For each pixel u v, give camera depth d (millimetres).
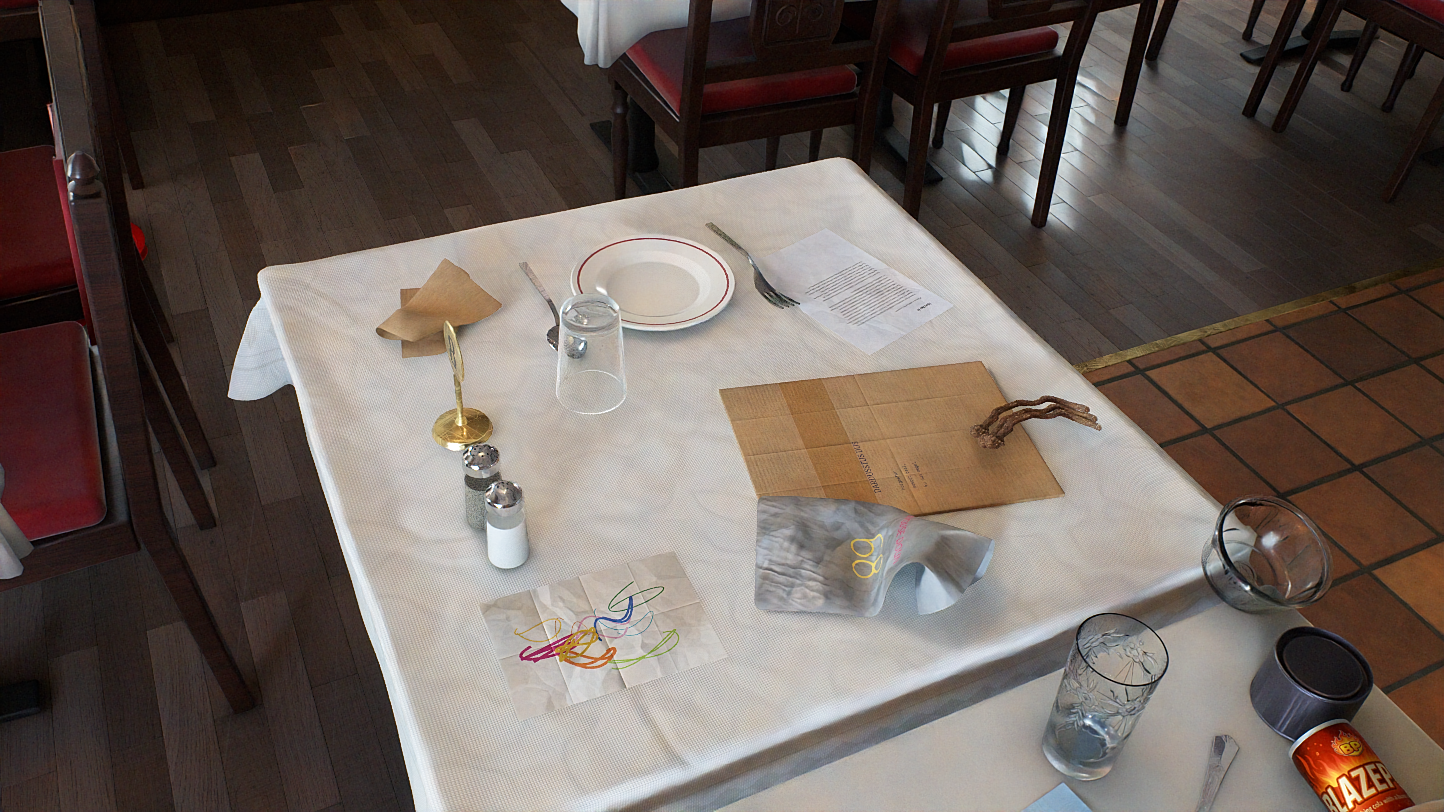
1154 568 1100
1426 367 2644
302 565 2022
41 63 3118
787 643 1017
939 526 1053
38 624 1898
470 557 1069
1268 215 3101
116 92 2732
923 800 912
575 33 3687
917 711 1043
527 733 935
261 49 3476
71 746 1739
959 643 1020
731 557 1087
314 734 1778
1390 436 2453
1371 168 3331
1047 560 1108
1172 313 2739
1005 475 1186
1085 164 3249
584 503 1128
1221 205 3126
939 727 963
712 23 2660
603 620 1023
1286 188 3215
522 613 1024
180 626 1912
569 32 3690
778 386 1269
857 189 1589
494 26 3690
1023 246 2917
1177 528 1145
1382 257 2978
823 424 1227
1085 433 1246
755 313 1372
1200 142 3388
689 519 1120
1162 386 2533
